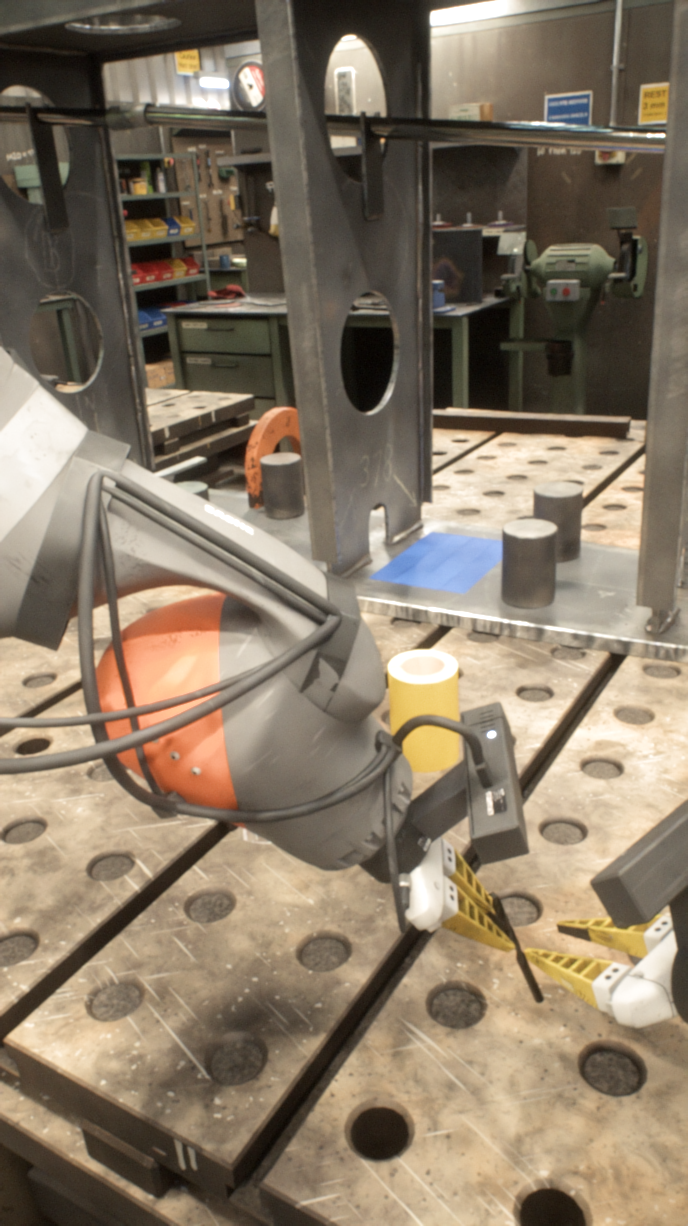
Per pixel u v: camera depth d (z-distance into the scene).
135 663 0.545
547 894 0.880
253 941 0.848
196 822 1.013
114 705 0.544
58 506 0.472
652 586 1.265
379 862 0.623
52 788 1.088
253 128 1.481
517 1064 0.715
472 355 4.655
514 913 0.867
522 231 3.917
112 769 0.475
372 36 1.365
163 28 1.579
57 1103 0.806
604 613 1.367
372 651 0.567
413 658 1.080
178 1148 0.682
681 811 0.562
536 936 0.833
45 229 1.756
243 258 7.337
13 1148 0.813
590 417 2.380
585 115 3.986
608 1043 0.729
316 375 1.369
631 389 4.323
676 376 1.135
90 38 1.619
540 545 1.356
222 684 0.483
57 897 0.917
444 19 4.125
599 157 3.954
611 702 1.188
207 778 0.546
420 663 1.085
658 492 1.206
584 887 0.886
